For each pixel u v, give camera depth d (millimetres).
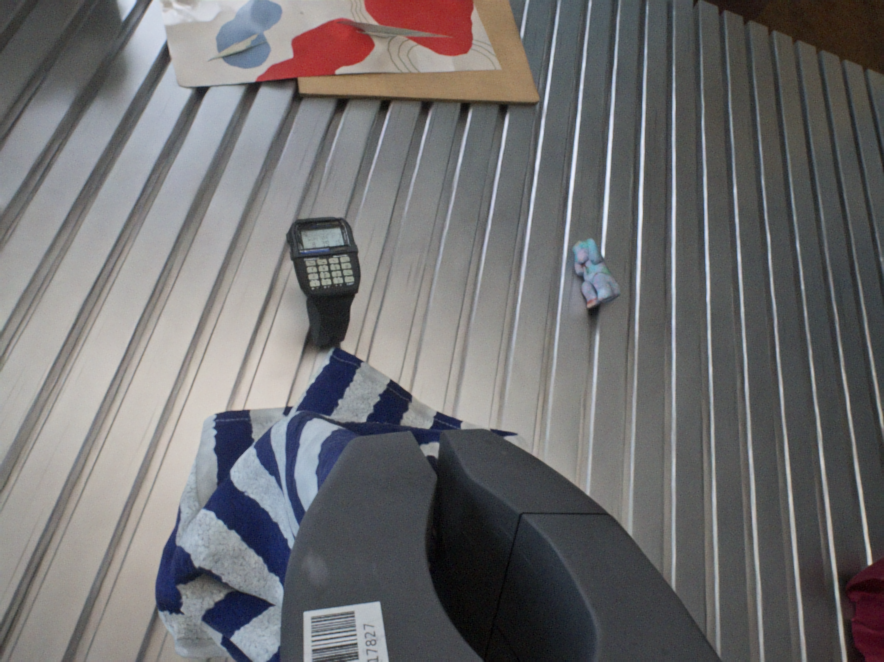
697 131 573
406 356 402
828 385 478
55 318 339
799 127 605
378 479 121
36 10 416
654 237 491
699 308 489
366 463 128
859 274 542
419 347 395
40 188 367
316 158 432
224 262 381
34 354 329
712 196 529
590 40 569
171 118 411
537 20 559
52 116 388
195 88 427
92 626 298
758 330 481
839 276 533
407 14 506
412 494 115
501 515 116
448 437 142
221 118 422
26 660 277
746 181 550
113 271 371
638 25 600
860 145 624
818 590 403
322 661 78
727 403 444
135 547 306
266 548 293
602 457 399
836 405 472
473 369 398
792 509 423
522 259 450
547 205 473
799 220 548
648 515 391
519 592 116
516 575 116
